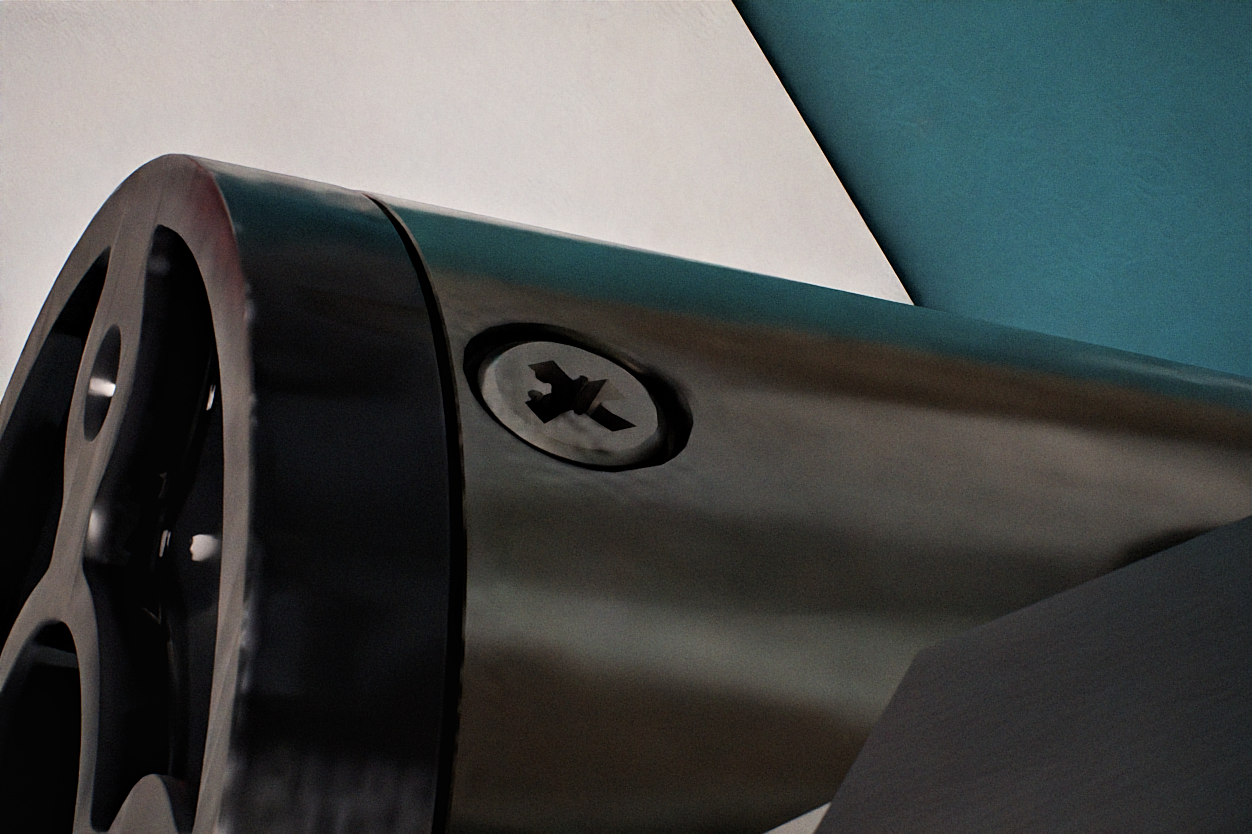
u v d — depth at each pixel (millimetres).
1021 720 57
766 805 95
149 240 114
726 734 95
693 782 94
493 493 97
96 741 105
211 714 92
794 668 97
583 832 93
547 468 98
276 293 100
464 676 93
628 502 99
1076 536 105
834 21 247
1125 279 235
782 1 250
